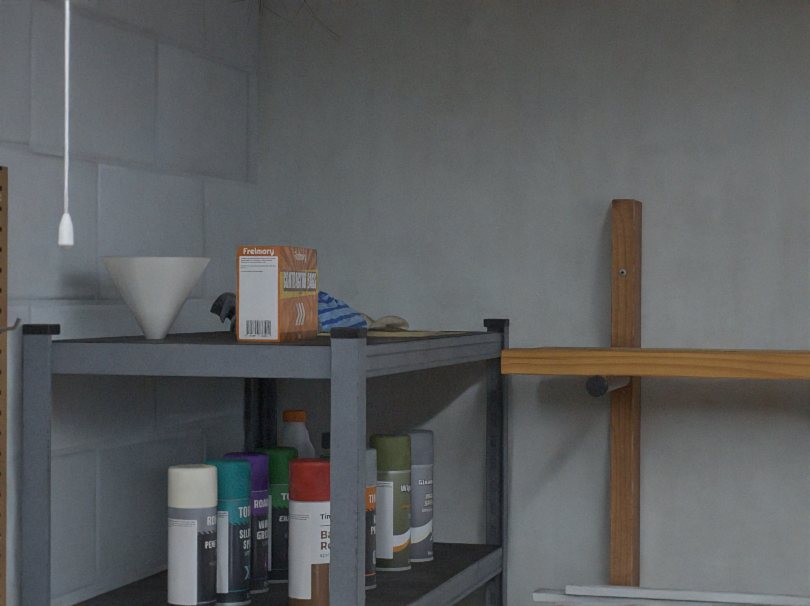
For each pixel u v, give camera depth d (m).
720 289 2.960
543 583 3.041
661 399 2.987
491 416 3.021
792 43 2.928
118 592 2.510
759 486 2.945
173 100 2.796
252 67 3.144
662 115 2.984
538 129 3.040
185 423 2.855
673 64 2.979
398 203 3.105
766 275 2.940
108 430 2.572
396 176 3.106
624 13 3.000
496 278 3.060
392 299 3.109
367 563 2.546
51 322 2.395
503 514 2.985
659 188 2.986
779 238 2.935
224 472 2.403
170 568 2.323
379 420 3.116
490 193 3.062
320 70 3.142
